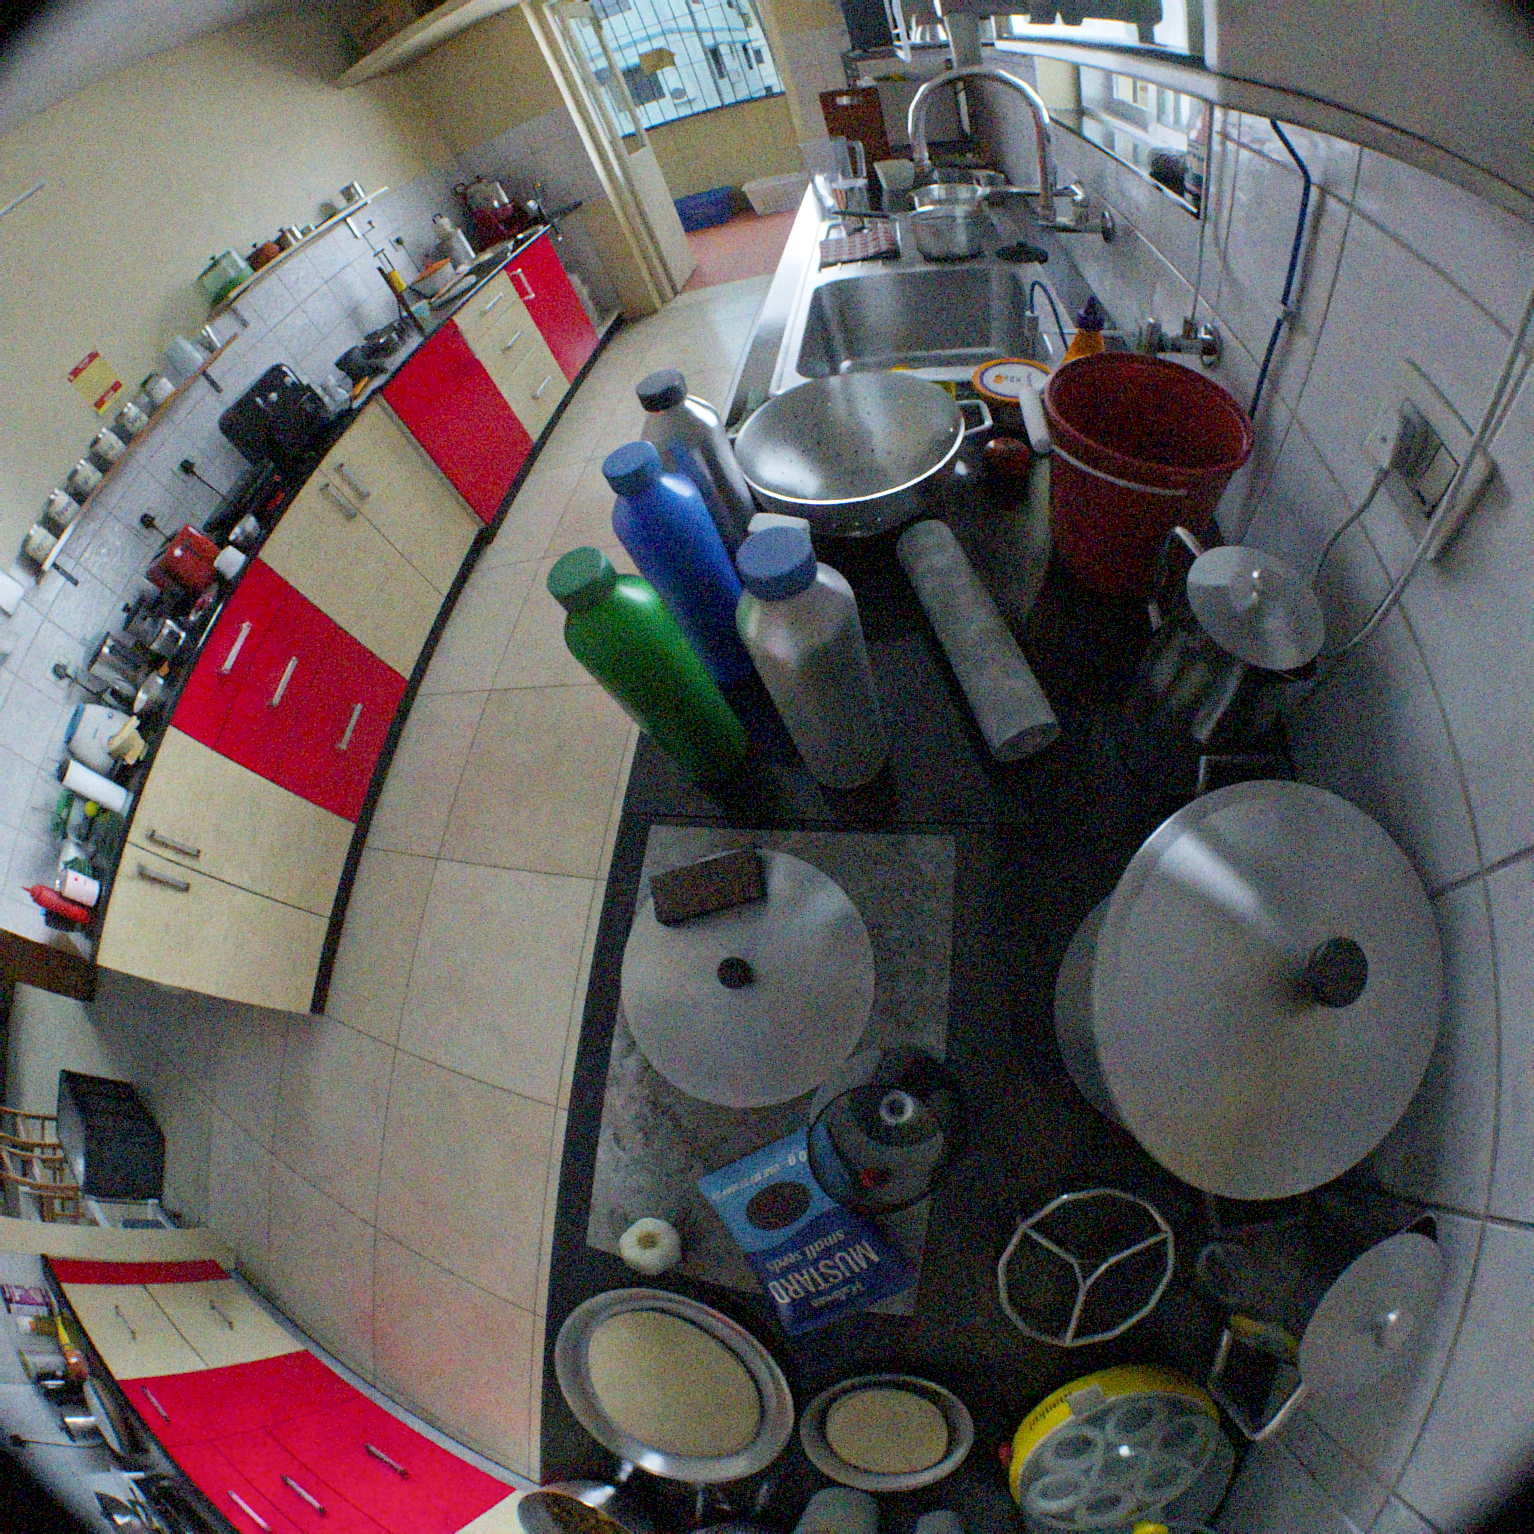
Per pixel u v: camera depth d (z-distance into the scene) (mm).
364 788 1728
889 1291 320
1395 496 248
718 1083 436
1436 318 161
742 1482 259
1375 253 187
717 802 555
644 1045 465
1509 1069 135
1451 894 217
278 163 1158
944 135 1425
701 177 3733
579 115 1989
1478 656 198
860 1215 347
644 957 498
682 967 486
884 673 574
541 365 2420
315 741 1538
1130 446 527
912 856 489
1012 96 905
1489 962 173
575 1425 302
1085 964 322
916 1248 348
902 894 477
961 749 521
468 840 1669
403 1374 919
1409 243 152
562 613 1996
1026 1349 286
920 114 554
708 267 3357
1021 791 491
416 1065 1380
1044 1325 293
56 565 896
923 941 456
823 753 465
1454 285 134
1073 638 541
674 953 493
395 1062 1396
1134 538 461
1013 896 455
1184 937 250
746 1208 362
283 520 1358
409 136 1721
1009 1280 319
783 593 322
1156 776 444
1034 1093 384
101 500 1012
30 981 1494
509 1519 529
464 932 1534
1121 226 612
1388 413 215
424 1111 1313
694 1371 319
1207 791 314
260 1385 606
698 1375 317
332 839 1590
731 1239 378
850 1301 321
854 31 1112
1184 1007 235
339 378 1869
